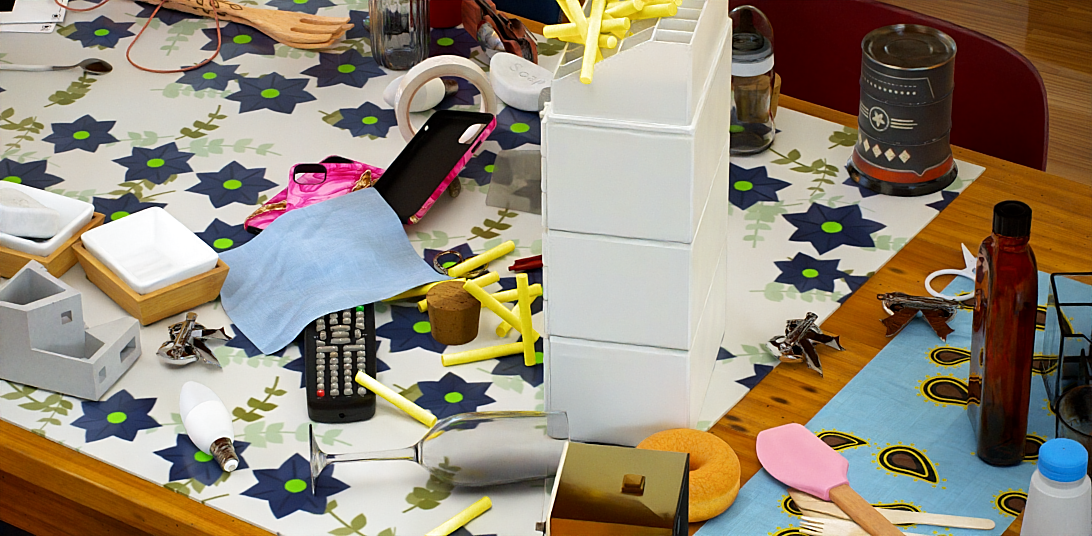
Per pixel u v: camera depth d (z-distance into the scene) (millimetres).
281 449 2512
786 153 2944
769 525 2416
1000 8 4984
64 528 2613
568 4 2360
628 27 2352
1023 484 2461
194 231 2826
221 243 2807
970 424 2537
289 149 2963
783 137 2973
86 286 2743
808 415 2553
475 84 2909
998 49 3069
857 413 2554
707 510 2407
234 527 2423
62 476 2500
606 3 2494
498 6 3450
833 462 2459
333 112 3029
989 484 2462
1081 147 4569
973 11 4976
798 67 3217
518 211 2852
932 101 2831
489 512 2431
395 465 2490
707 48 2405
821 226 2821
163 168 2933
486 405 2566
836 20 3179
